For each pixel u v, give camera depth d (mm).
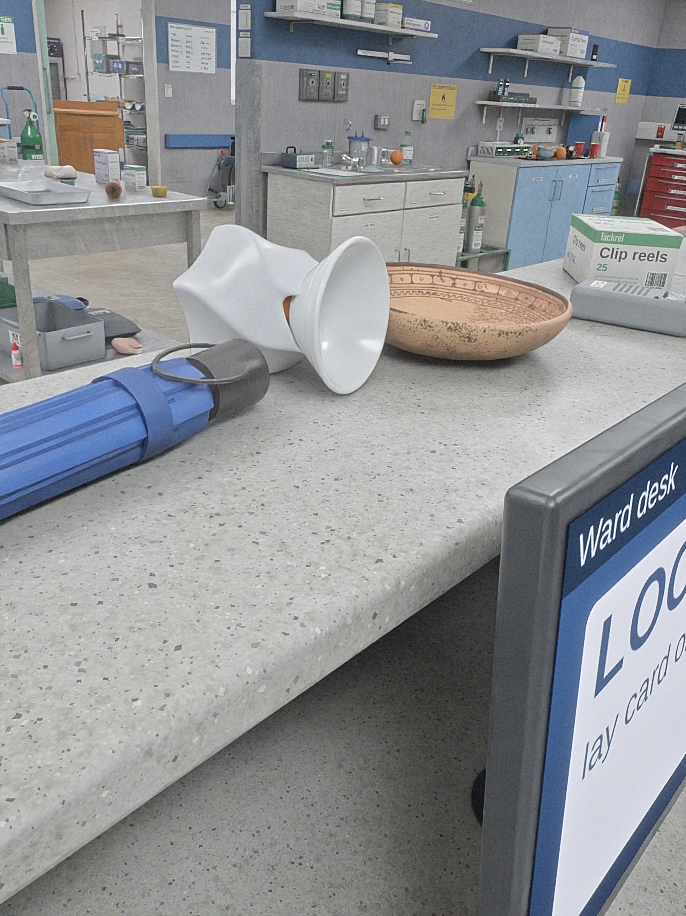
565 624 297
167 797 665
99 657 292
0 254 2588
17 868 235
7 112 6524
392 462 461
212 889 592
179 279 547
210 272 544
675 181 6892
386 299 582
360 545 375
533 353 676
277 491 420
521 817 321
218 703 283
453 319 726
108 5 8652
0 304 3242
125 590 331
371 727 752
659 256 893
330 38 4335
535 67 5938
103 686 279
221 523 386
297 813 659
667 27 7214
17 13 6546
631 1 6693
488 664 846
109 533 371
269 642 307
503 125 5878
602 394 592
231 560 357
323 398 548
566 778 343
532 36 5526
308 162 4263
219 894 589
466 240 5374
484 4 5235
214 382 449
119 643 300
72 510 388
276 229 4336
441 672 830
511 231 5612
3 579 333
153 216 2901
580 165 6055
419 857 628
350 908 585
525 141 6154
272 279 529
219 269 542
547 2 5771
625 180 7797
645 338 742
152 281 5374
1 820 228
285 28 4085
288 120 4307
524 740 307
